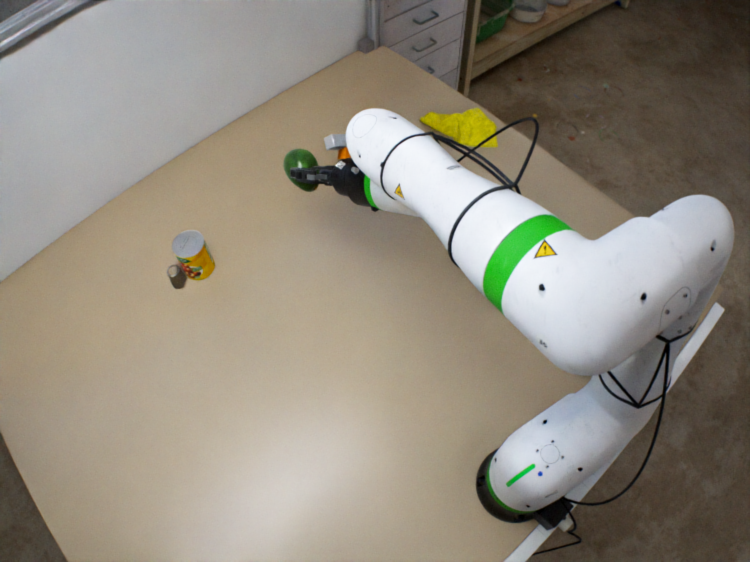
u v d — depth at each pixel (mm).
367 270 1285
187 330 1212
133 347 1191
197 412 1112
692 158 2460
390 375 1151
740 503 1620
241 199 1404
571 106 2638
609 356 507
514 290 564
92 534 970
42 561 1561
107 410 1112
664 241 532
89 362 1171
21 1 1424
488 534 976
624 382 775
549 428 839
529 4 2743
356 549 968
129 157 1374
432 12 1932
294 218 1368
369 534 983
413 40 1986
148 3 1114
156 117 1354
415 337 1195
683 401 1836
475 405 1112
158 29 1181
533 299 543
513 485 818
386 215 1367
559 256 541
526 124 2566
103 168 1333
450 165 706
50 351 1185
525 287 552
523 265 557
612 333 499
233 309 1238
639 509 1646
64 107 1133
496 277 584
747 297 2051
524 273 555
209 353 1182
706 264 549
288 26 1459
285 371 1159
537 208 604
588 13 2882
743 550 1532
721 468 1694
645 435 1780
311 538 980
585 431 825
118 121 1275
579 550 1591
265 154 1485
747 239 2206
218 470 1048
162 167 1474
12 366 1163
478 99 2661
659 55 2901
